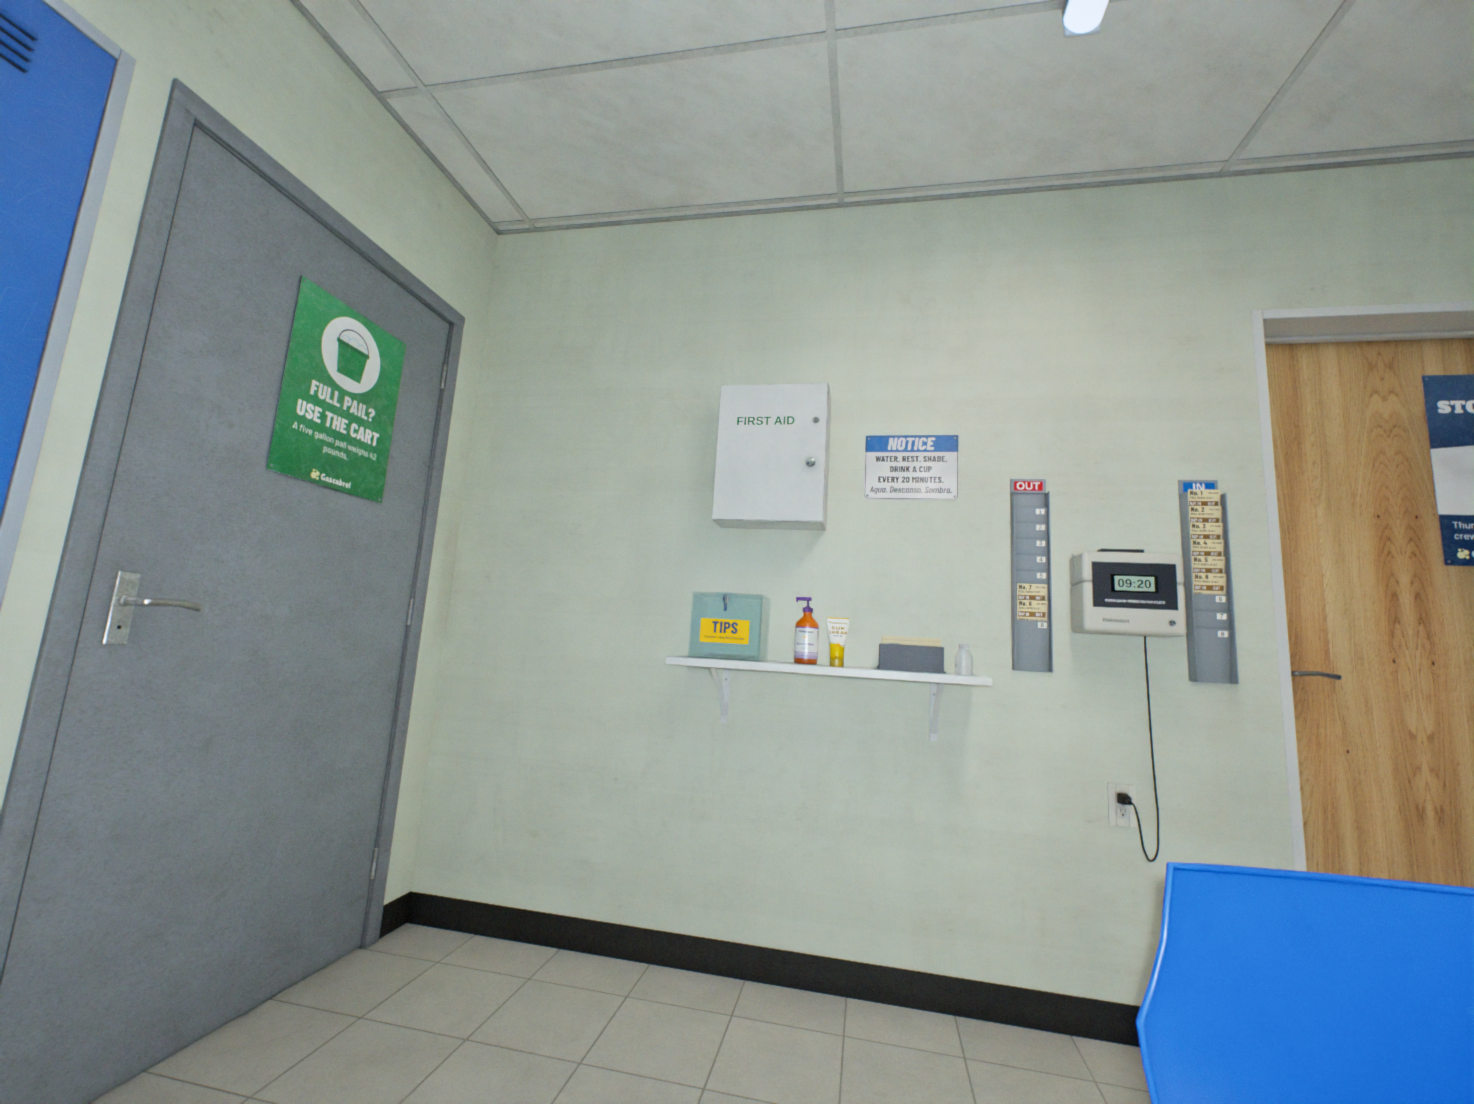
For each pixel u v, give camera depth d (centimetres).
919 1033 172.3
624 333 241.3
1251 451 192.0
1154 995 63.8
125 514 133.4
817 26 165.9
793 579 212.6
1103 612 178.5
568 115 199.2
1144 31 162.1
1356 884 68.0
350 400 189.3
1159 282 205.8
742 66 178.7
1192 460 194.8
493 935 211.6
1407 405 199.9
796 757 202.7
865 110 190.8
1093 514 197.7
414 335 215.5
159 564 140.0
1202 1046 63.6
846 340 223.4
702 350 233.7
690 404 230.9
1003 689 194.2
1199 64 170.0
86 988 128.8
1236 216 204.6
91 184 88.7
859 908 191.7
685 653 215.5
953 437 210.0
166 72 138.7
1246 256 201.9
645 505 227.6
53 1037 123.7
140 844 137.8
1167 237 207.7
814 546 213.1
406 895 217.8
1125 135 194.1
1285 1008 64.9
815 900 194.4
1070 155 203.0
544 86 189.2
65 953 125.3
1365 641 191.4
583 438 237.1
